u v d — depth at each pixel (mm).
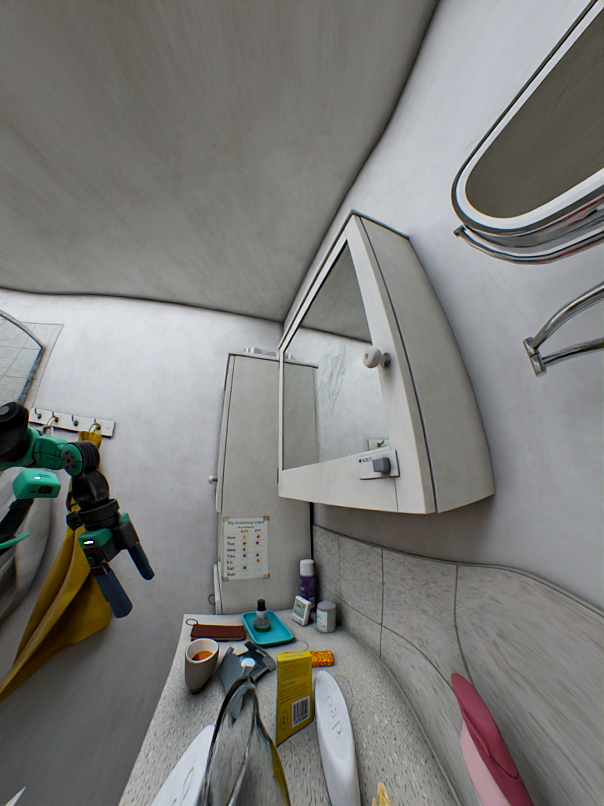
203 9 407
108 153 557
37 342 898
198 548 971
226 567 642
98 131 523
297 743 242
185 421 1194
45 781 568
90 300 1225
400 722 256
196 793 215
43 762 571
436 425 260
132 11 418
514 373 260
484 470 265
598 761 158
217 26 414
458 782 226
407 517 414
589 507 151
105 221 794
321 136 590
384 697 274
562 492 167
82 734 588
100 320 1211
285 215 956
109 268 1090
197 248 1087
